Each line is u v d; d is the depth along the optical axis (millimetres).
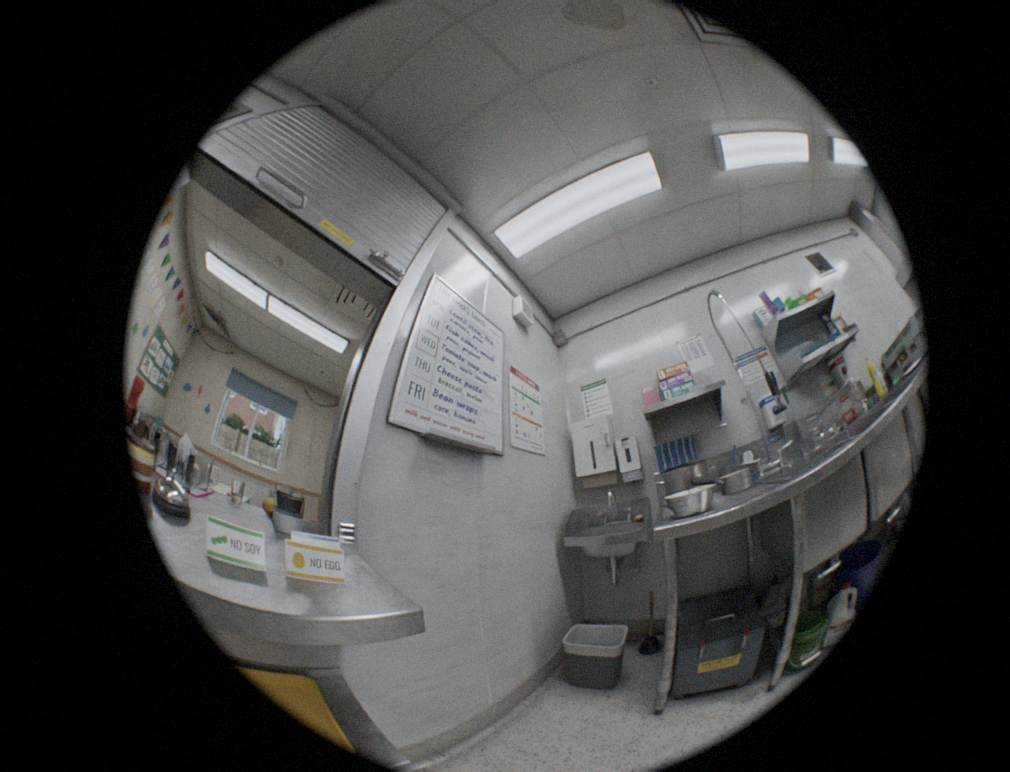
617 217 1233
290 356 2146
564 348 1941
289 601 62
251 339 1622
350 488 348
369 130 496
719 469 852
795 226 728
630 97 471
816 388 592
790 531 282
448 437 615
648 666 392
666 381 1099
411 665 218
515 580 666
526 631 565
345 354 2317
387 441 505
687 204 1032
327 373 2634
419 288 764
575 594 942
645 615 744
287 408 2353
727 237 1165
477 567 567
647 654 487
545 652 560
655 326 1502
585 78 414
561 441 1419
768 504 335
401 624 131
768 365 881
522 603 632
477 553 594
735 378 1021
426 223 847
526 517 871
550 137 779
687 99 348
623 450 1231
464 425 753
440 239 894
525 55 297
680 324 1381
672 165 809
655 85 343
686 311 1379
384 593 175
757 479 645
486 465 792
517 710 241
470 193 1076
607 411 1493
